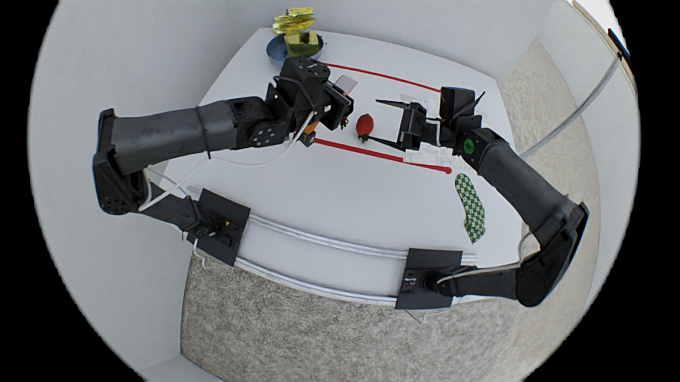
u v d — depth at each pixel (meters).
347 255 0.462
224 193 0.533
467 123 0.297
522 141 1.468
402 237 0.483
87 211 0.237
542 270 0.079
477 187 0.546
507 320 0.595
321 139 0.629
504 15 0.539
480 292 0.186
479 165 0.241
